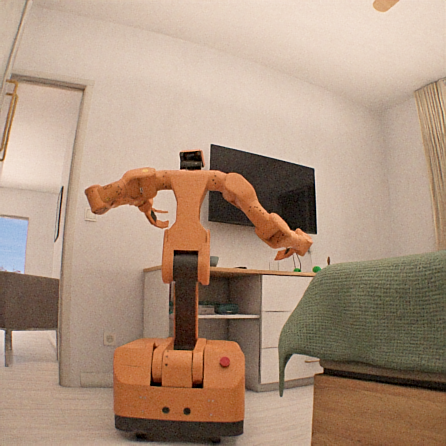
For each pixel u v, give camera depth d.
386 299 0.988
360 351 1.046
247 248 2.973
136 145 2.667
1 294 2.575
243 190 1.920
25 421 1.402
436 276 0.868
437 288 0.861
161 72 2.853
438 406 0.808
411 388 0.893
